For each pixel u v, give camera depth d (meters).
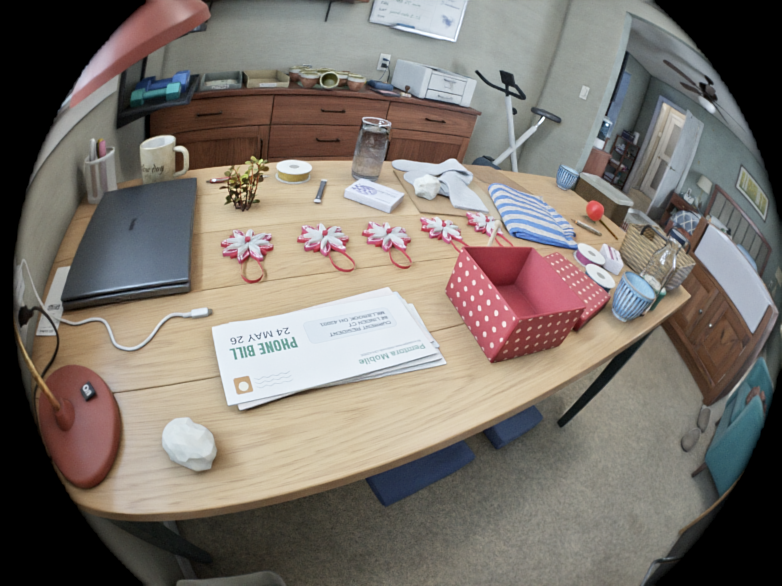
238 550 0.704
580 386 1.494
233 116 1.342
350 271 0.514
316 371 0.361
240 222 0.550
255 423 0.309
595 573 0.774
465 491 1.023
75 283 0.322
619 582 0.711
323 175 0.753
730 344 1.418
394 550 0.828
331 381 0.357
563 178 1.119
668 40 1.761
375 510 0.919
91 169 0.462
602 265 0.749
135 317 0.352
